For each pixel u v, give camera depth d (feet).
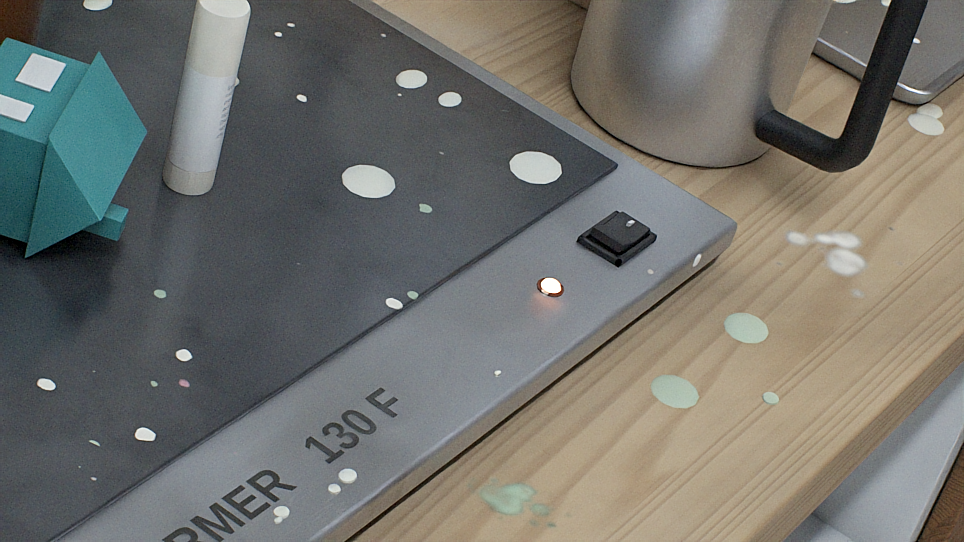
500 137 3.235
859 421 3.066
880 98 3.270
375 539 2.659
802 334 3.190
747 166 3.498
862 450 3.134
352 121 3.173
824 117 3.671
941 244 3.462
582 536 2.751
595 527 2.770
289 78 3.218
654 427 2.948
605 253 3.078
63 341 2.665
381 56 3.324
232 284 2.826
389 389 2.760
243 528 2.514
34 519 2.432
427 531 2.691
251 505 2.545
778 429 3.009
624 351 3.058
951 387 4.805
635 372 3.028
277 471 2.598
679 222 3.198
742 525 2.840
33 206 2.729
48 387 2.598
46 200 2.709
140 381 2.644
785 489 2.916
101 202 2.728
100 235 2.767
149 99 3.092
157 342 2.705
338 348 2.781
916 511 4.970
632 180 3.251
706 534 2.810
